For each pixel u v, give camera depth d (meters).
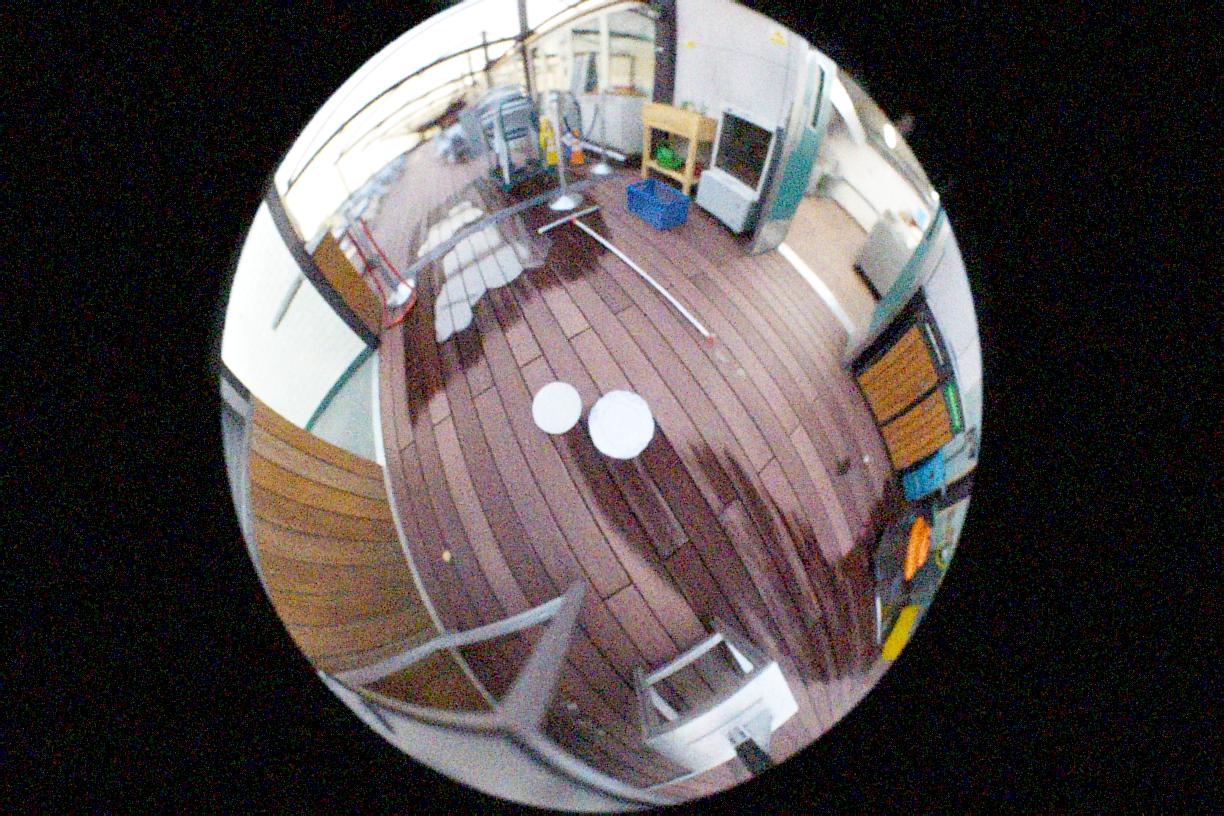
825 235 1.849
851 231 2.242
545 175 1.912
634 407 1.038
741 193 1.235
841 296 1.377
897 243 0.715
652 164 1.796
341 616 0.193
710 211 1.570
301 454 0.352
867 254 1.264
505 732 0.068
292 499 0.230
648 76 3.688
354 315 0.972
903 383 0.599
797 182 0.890
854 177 1.758
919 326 0.376
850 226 2.375
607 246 1.447
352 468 0.658
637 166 2.118
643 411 1.026
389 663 0.211
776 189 0.918
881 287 1.254
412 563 0.763
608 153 2.071
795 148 0.622
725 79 0.710
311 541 0.248
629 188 1.479
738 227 1.431
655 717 0.301
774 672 0.245
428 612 0.636
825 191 2.602
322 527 0.337
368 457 0.970
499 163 2.323
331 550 0.330
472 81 4.122
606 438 0.995
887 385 0.746
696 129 1.119
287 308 0.429
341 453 0.615
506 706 0.124
